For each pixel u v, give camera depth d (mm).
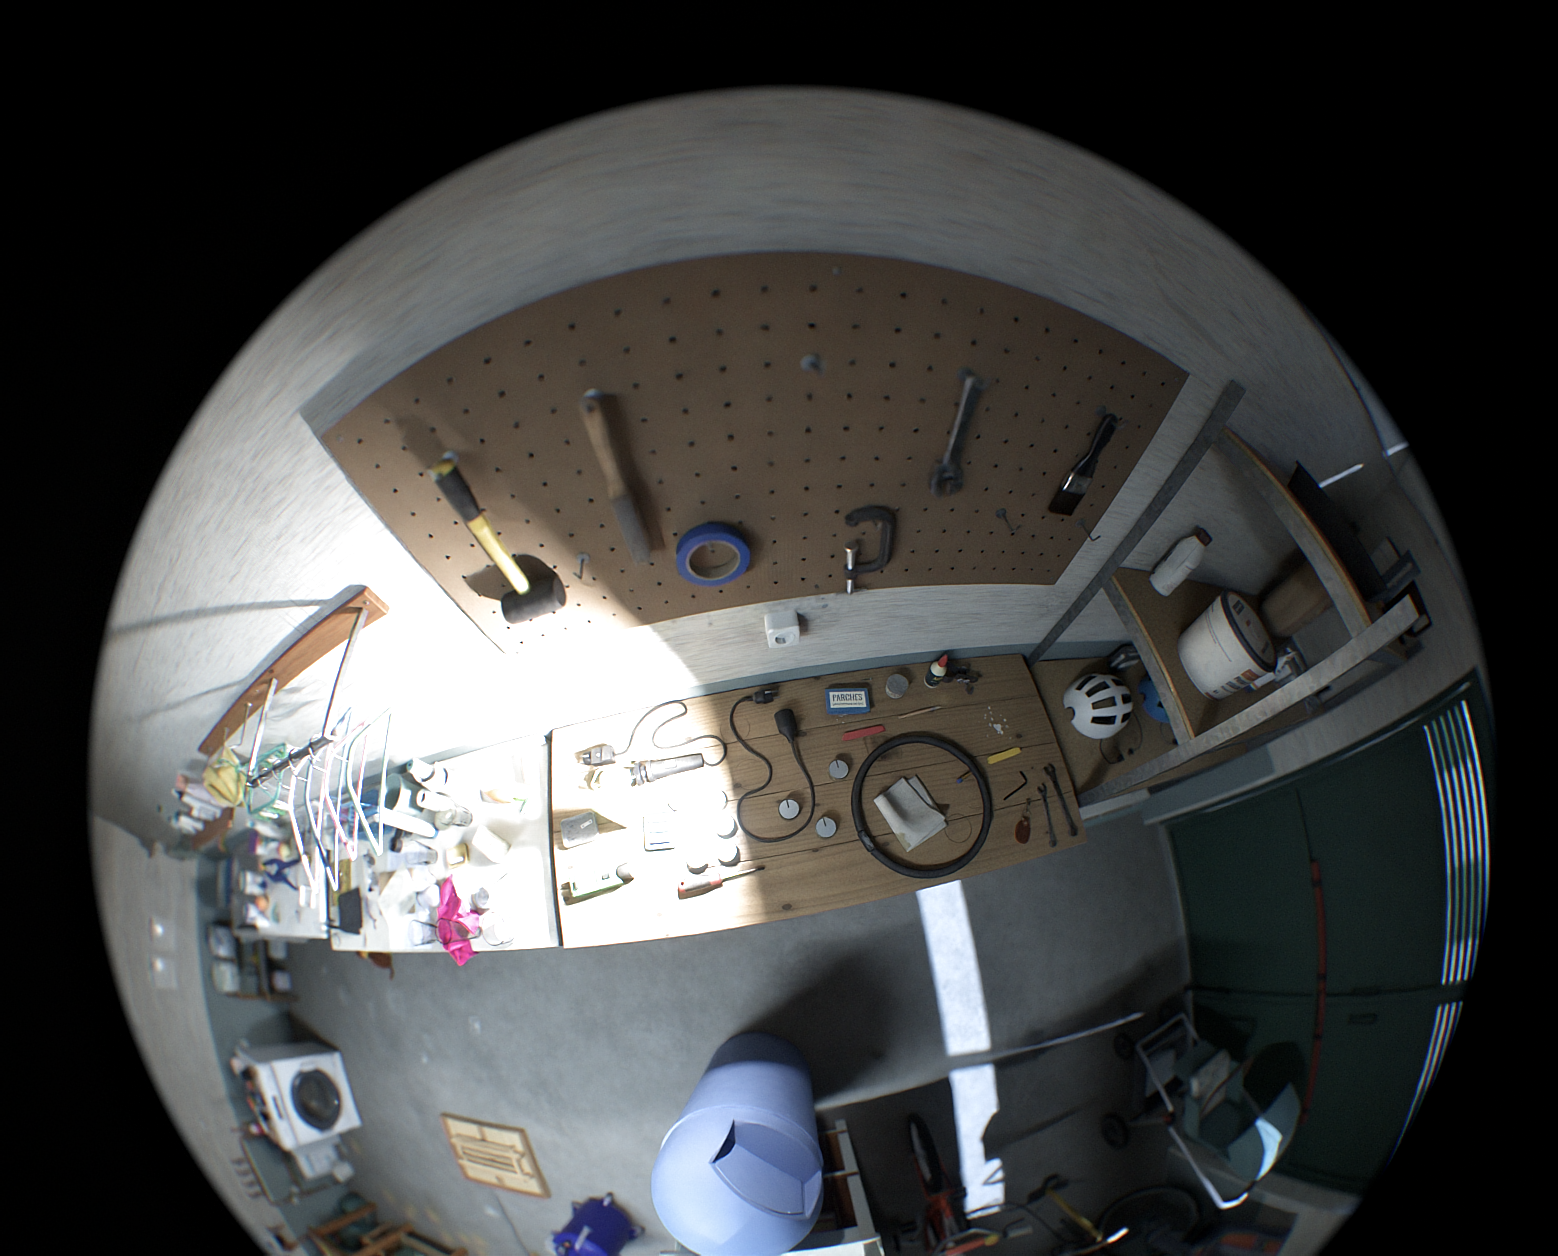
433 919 939
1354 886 578
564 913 915
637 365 280
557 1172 1351
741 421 386
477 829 1020
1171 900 1758
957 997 1669
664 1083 1552
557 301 170
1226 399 212
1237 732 486
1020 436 417
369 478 244
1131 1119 1292
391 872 967
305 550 270
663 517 509
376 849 495
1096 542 666
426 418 224
